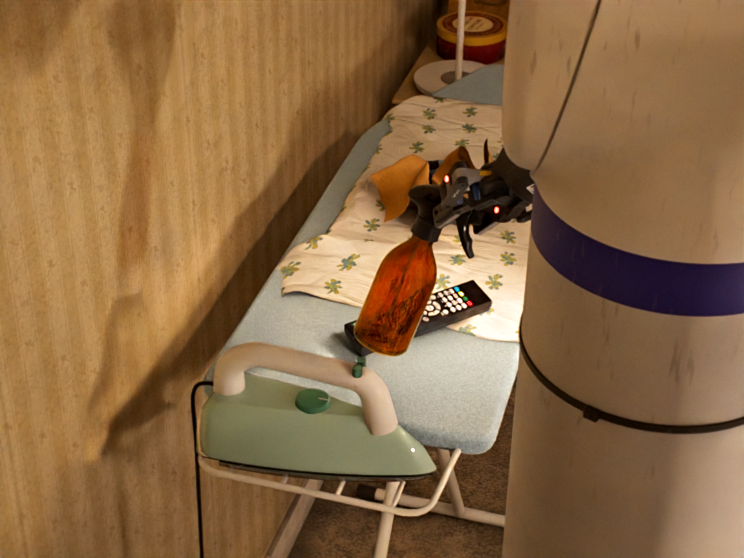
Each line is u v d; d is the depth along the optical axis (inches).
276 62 84.14
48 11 55.27
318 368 59.63
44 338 59.45
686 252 21.54
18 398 58.07
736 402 23.54
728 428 23.78
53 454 62.31
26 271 56.86
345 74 100.15
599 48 19.81
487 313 71.99
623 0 19.61
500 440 117.30
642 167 20.96
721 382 23.13
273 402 61.30
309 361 59.78
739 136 20.23
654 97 20.02
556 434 24.99
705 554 25.70
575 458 24.87
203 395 80.88
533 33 19.93
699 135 20.33
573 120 20.54
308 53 90.35
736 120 20.03
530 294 24.62
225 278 81.27
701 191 20.87
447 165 80.50
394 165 79.78
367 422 60.37
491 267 75.96
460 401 65.47
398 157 86.97
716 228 21.24
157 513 76.68
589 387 23.81
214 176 76.63
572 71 20.04
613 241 21.95
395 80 116.07
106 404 67.14
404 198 80.03
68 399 62.84
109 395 67.31
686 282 21.86
